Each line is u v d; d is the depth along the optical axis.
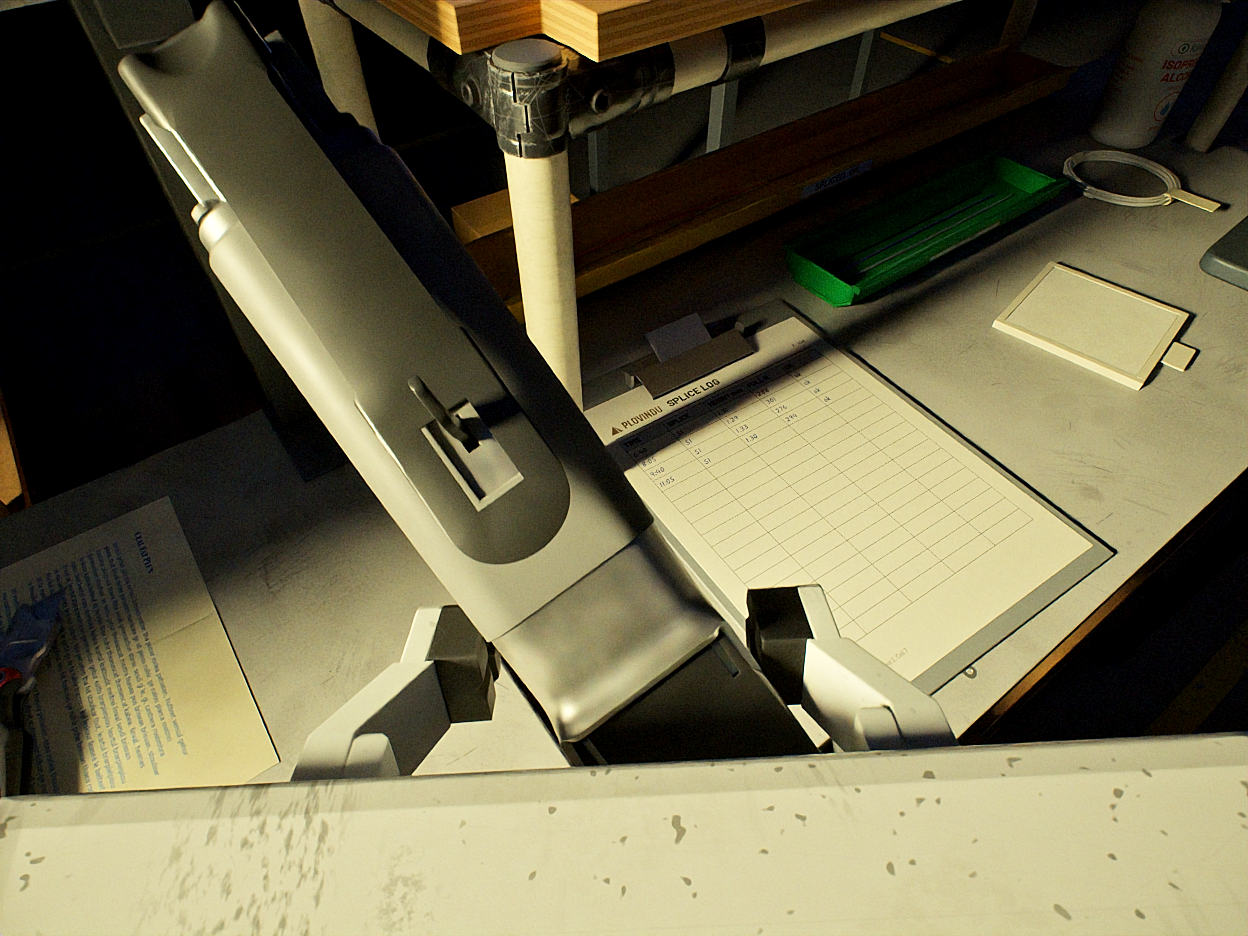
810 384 0.563
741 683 0.134
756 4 0.322
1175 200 0.744
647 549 0.133
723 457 0.514
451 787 0.103
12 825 0.102
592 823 0.096
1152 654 1.368
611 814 0.097
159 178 0.422
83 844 0.098
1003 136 0.839
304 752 0.118
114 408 1.644
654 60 0.316
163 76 0.124
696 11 0.306
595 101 0.306
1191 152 0.811
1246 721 1.284
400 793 0.103
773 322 0.613
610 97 0.309
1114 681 1.334
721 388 0.560
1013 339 0.602
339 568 0.496
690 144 2.718
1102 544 0.468
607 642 0.133
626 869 0.091
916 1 0.391
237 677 0.444
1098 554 0.460
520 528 0.116
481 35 0.300
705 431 0.531
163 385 1.693
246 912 0.090
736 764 0.104
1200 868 0.087
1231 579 1.474
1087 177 0.776
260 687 0.440
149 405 1.650
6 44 3.417
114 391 1.681
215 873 0.094
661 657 0.133
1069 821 0.093
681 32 0.308
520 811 0.099
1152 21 0.736
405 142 2.743
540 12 0.308
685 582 0.137
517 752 0.414
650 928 0.085
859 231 0.689
